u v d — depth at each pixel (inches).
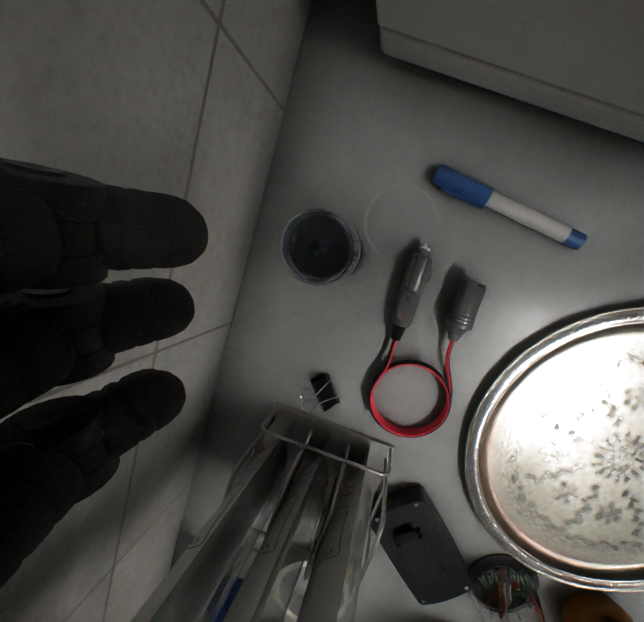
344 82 9.98
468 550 13.18
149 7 5.02
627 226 10.07
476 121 9.86
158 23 5.25
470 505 12.72
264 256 11.39
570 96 8.13
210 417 13.02
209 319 10.31
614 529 12.30
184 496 13.53
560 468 11.98
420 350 11.57
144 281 2.50
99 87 4.72
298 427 12.55
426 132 10.06
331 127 10.29
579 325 10.50
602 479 11.91
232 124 7.99
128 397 2.43
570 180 9.95
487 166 10.09
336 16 9.63
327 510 11.14
